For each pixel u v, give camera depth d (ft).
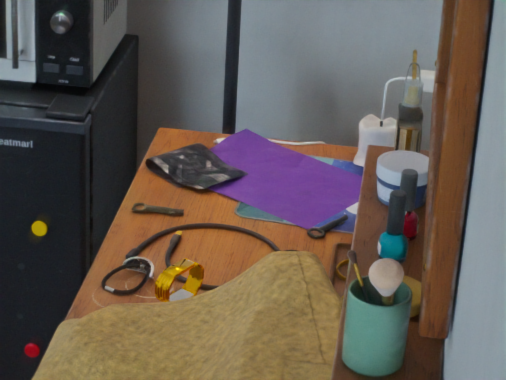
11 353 9.052
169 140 7.949
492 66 3.535
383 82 9.776
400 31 9.602
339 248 6.841
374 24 9.606
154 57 9.929
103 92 8.723
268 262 6.018
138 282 6.513
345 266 6.691
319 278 5.903
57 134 8.336
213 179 7.431
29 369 9.085
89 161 8.513
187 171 7.548
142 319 5.987
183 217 7.118
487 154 3.384
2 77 8.677
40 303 8.857
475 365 3.017
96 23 8.603
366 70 9.755
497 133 3.108
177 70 9.947
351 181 7.569
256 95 9.947
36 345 8.976
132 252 6.692
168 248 6.760
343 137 9.992
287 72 9.841
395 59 9.692
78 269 8.712
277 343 5.515
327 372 5.326
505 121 2.902
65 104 8.413
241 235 6.976
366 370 4.318
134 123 9.825
